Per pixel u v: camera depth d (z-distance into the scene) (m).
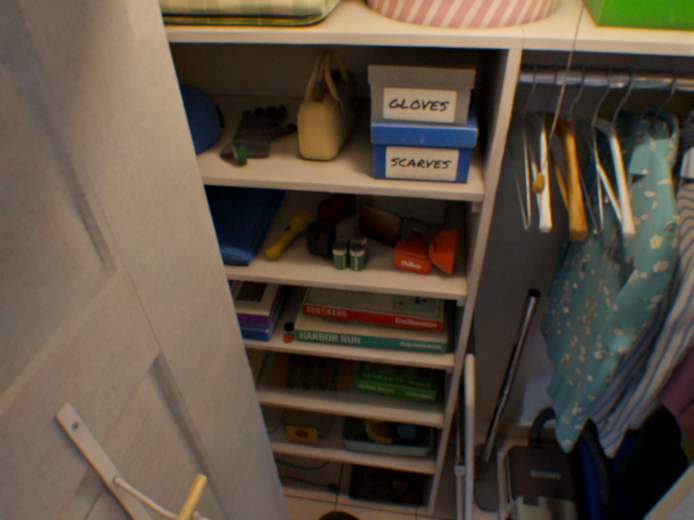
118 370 0.477
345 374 1.636
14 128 0.336
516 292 1.647
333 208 1.311
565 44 0.765
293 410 1.885
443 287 1.165
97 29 0.391
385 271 1.212
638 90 1.171
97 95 0.401
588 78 0.867
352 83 1.120
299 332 1.367
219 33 0.841
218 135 1.148
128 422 0.517
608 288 1.012
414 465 1.722
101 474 0.462
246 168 1.065
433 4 0.791
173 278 0.554
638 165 0.906
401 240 1.201
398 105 0.916
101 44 0.398
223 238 1.257
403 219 1.224
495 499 1.948
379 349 1.367
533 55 1.160
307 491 2.030
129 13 0.477
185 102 1.073
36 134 0.361
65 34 0.360
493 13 0.785
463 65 0.860
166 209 0.523
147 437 0.546
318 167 1.057
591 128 0.938
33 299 0.368
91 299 0.435
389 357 1.346
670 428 1.810
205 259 0.702
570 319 1.292
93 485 0.471
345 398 1.582
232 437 0.785
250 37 0.837
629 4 0.763
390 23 0.834
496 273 1.608
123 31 0.421
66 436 0.416
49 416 0.394
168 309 0.552
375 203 1.315
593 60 1.145
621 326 0.941
